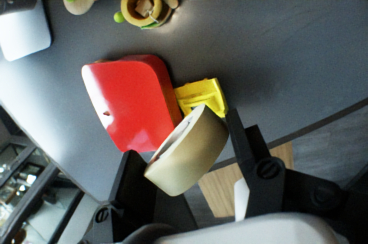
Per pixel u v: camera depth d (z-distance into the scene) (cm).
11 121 163.6
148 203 11.5
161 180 10.2
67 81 34.7
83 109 37.7
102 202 55.2
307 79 28.5
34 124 42.3
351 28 22.7
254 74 29.6
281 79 29.3
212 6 25.2
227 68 29.8
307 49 26.1
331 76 27.4
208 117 10.4
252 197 6.5
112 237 7.8
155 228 5.8
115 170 46.0
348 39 23.7
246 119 34.0
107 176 47.8
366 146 126.8
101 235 8.1
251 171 8.0
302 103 30.8
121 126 34.8
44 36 29.6
